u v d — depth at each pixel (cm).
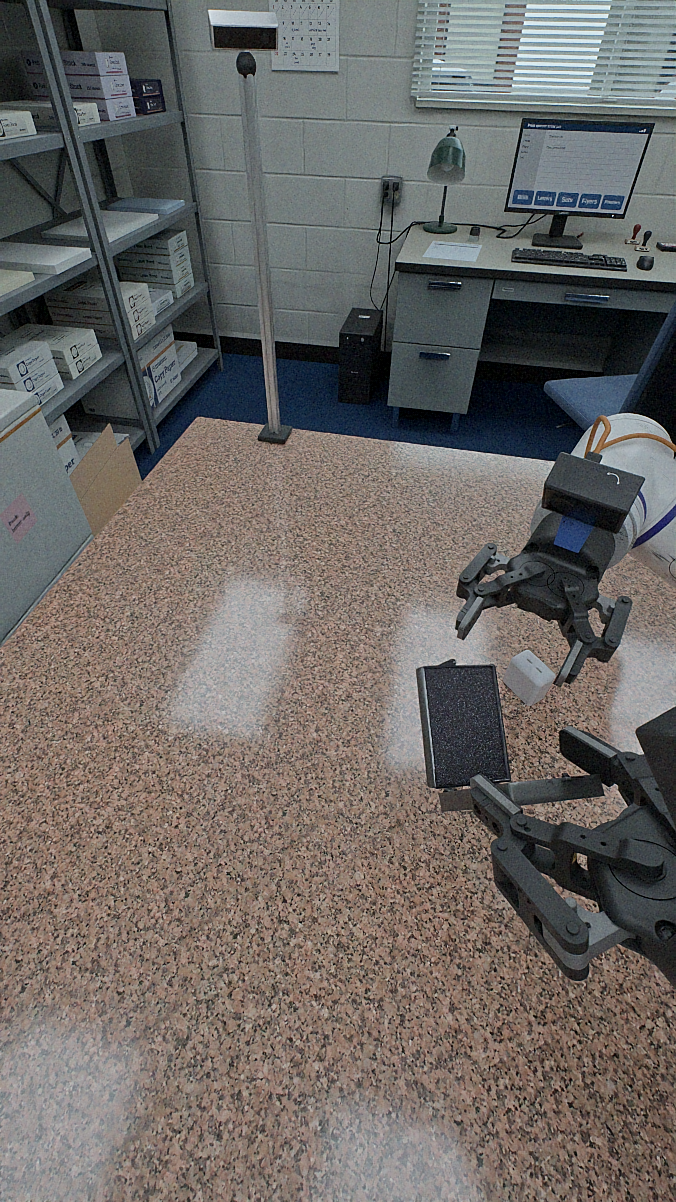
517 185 219.4
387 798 58.4
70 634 73.8
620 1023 45.1
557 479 41.4
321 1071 42.7
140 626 75.0
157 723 64.3
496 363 298.5
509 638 74.7
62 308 213.9
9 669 69.5
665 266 208.5
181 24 225.3
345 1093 41.8
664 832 25.1
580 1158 39.5
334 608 78.1
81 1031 44.1
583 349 285.2
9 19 188.7
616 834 25.5
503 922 50.2
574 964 21.7
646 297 200.7
